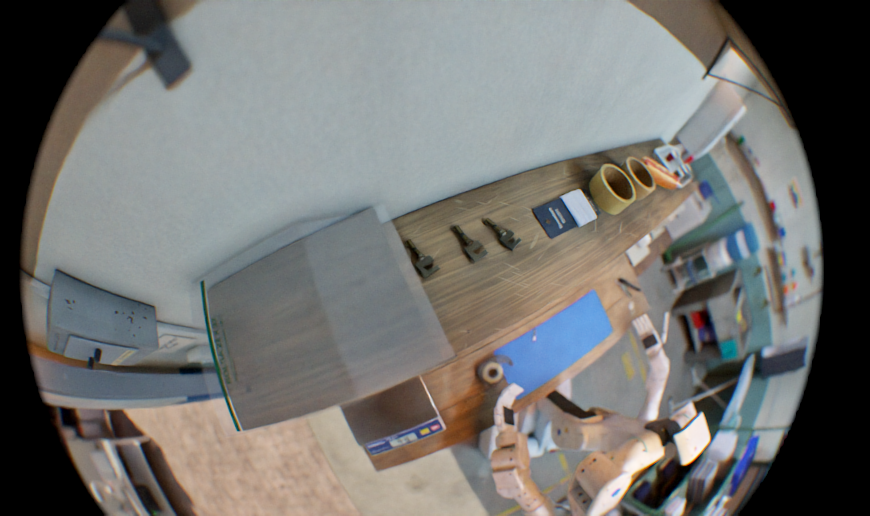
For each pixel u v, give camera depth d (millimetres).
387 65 152
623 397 1489
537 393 783
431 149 276
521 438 554
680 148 755
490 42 153
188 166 134
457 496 1318
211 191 172
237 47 81
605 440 523
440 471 1395
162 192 132
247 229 248
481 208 393
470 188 406
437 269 351
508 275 359
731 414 534
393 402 698
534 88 225
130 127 64
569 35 148
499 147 323
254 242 276
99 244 97
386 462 713
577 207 389
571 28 138
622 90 251
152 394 282
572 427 671
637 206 404
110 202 87
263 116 143
